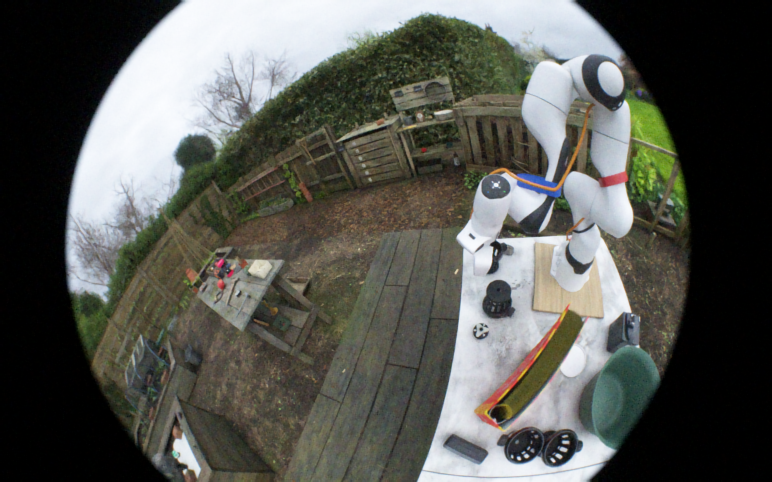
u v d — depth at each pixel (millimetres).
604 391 187
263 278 1209
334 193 3950
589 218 329
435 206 2398
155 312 2894
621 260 821
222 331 2197
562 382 309
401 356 1298
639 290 562
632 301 579
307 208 3973
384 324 1544
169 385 1158
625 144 141
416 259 1913
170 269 3591
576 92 174
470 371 490
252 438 963
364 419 1018
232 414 1174
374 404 1088
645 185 721
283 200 4495
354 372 1317
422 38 2285
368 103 3754
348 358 1423
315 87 3635
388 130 2651
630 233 853
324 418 1079
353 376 1294
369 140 2882
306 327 1461
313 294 2083
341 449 862
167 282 3451
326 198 3937
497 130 1702
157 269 3168
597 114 173
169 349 1629
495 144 1864
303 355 1404
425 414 931
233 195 5174
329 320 1709
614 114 128
